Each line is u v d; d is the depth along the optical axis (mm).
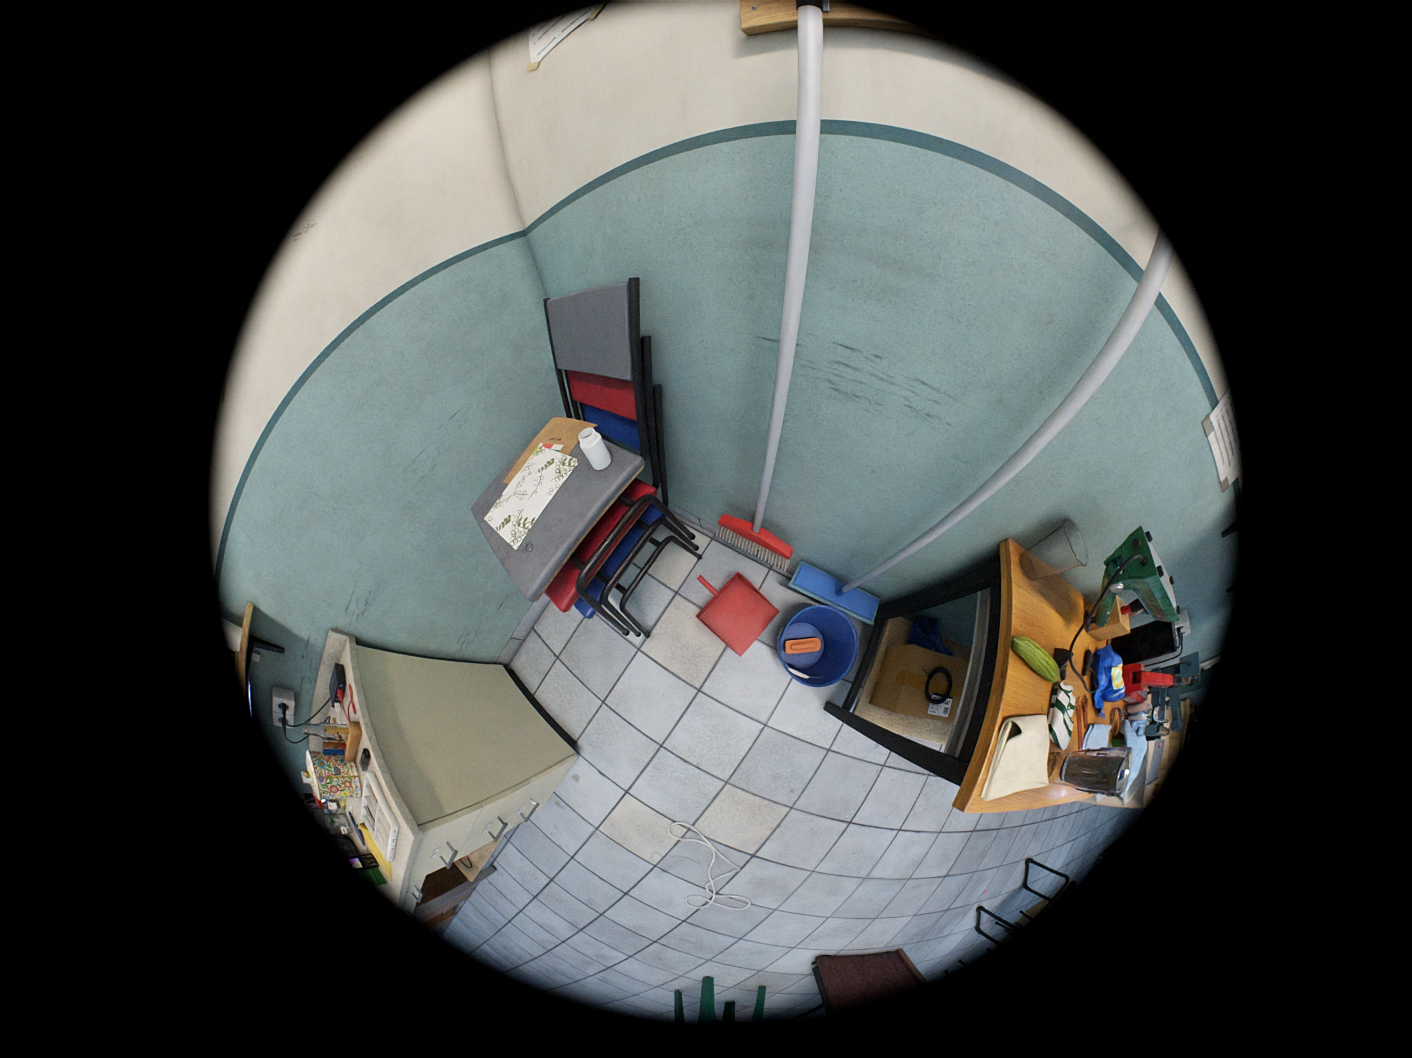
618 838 378
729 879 278
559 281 369
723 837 419
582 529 411
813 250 188
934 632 633
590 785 517
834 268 196
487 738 329
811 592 799
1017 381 149
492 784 206
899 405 293
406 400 233
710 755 638
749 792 543
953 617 591
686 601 981
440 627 434
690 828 443
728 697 770
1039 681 141
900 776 490
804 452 482
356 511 168
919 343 210
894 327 215
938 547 440
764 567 1054
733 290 283
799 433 451
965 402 221
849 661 639
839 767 570
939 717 406
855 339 259
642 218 212
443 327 238
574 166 121
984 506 298
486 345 361
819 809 470
